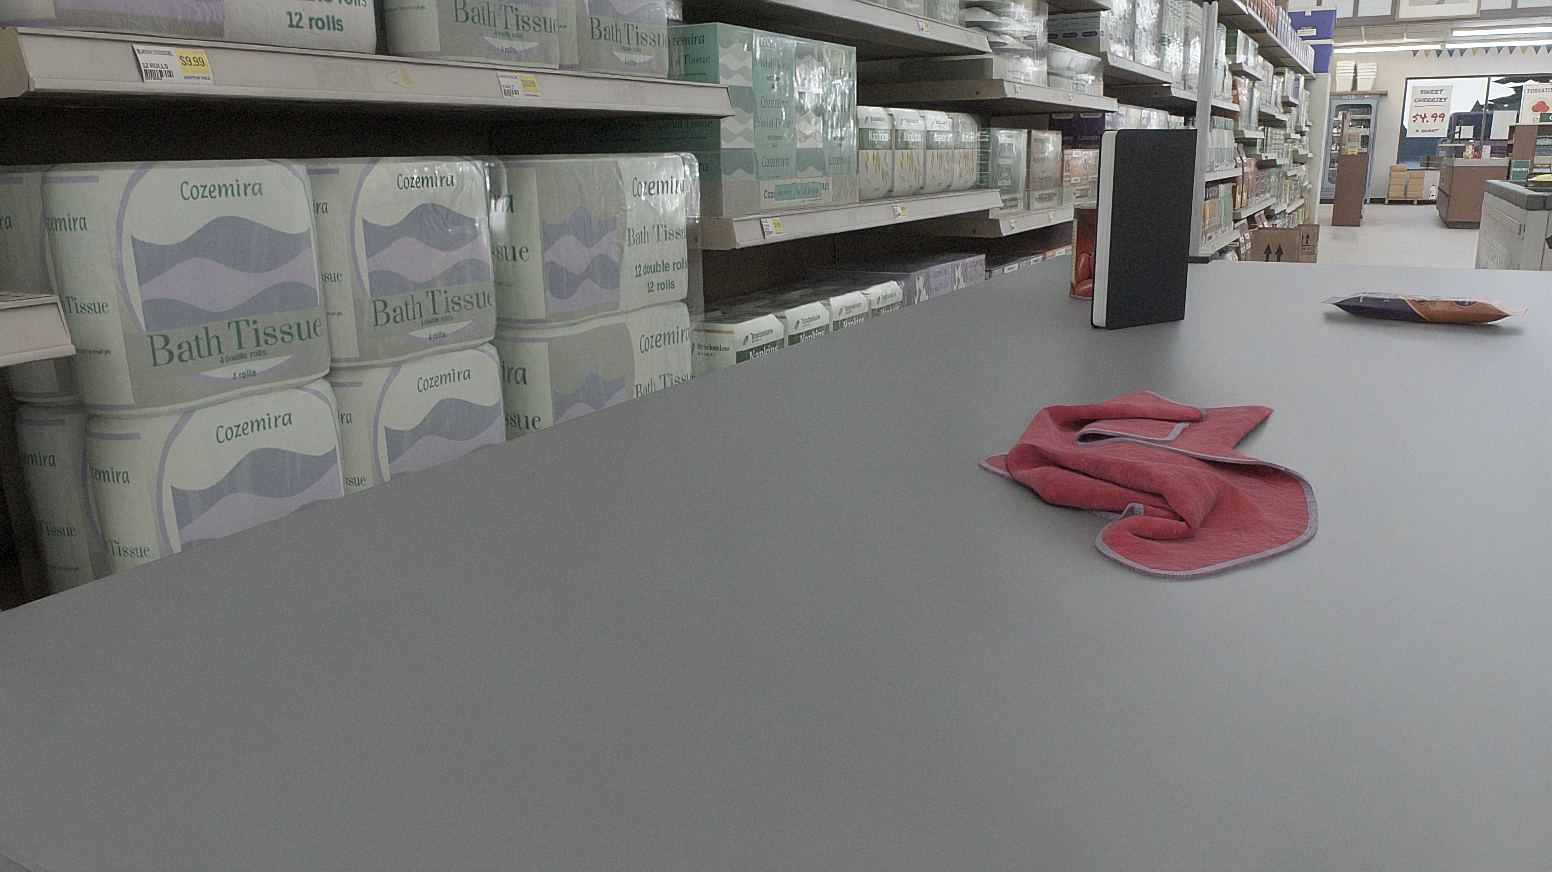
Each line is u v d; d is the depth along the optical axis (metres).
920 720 0.369
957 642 0.427
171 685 0.401
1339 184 14.467
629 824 0.314
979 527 0.558
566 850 0.302
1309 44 12.674
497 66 1.094
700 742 0.357
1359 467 0.649
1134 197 1.137
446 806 0.324
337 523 0.581
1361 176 14.320
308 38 0.953
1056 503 0.583
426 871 0.294
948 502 0.599
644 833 0.309
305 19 0.947
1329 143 20.133
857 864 0.294
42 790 0.334
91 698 0.392
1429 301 1.168
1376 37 17.895
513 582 0.496
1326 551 0.515
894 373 0.952
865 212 1.904
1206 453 0.633
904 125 2.126
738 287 2.387
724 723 0.369
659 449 0.718
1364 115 19.864
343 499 0.622
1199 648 0.418
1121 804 0.319
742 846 0.303
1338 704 0.373
